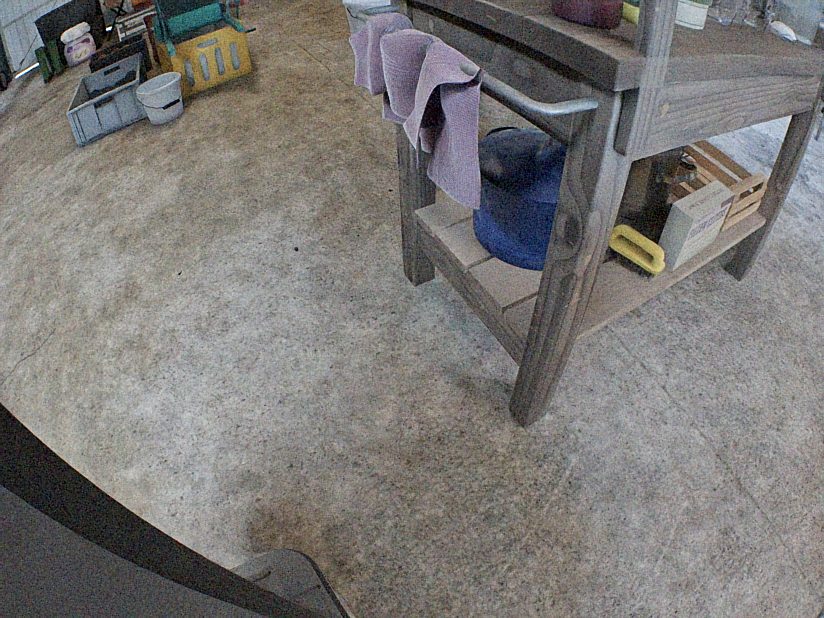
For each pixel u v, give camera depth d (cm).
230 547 80.3
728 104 55.8
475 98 49.7
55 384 103.2
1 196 171.7
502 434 95.5
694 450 89.7
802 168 168.5
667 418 95.3
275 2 336.6
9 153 205.7
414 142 60.8
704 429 92.6
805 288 118.8
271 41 256.9
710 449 89.3
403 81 62.3
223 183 154.7
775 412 93.0
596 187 51.9
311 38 253.5
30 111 250.7
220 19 201.7
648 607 69.5
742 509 79.2
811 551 68.6
